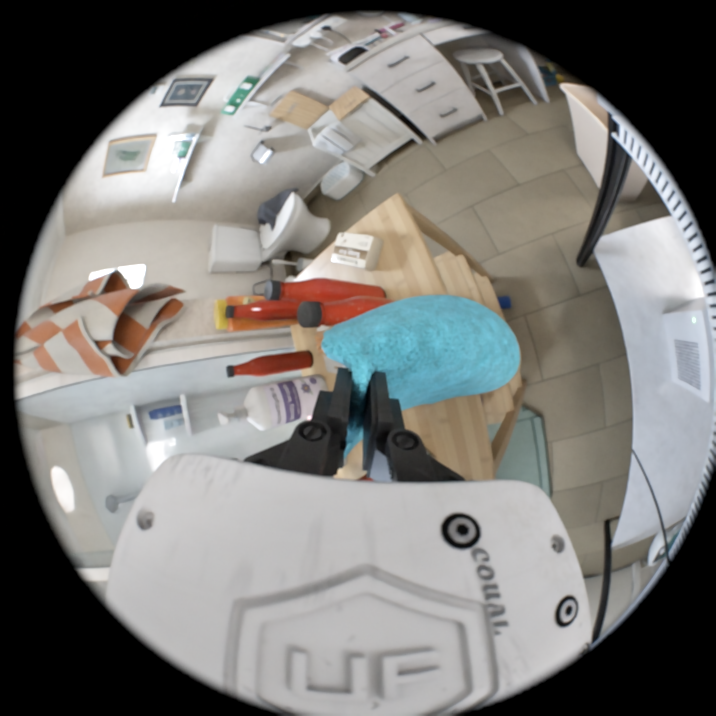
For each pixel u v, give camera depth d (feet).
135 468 2.344
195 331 1.412
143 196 2.210
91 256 1.739
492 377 0.635
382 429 0.267
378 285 1.307
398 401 0.350
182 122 1.161
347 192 4.556
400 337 0.404
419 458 0.227
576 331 2.360
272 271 5.530
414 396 0.583
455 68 1.213
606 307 1.948
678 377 0.722
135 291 0.766
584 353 2.313
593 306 2.101
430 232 1.471
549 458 2.773
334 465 0.264
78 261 1.395
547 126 1.380
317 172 4.395
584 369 2.336
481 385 0.666
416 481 0.199
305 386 1.587
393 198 1.130
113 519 1.461
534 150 1.857
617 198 0.516
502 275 2.977
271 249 4.673
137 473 2.344
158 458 2.805
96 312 0.557
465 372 0.547
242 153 2.888
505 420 1.680
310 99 2.017
